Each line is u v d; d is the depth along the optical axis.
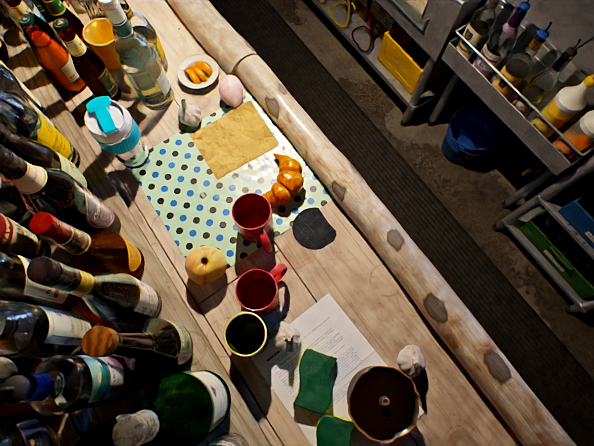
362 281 0.880
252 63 1.001
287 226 0.916
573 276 1.664
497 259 1.863
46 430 0.635
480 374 0.779
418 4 1.482
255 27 2.268
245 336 0.835
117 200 0.868
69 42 0.836
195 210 0.928
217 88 1.033
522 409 0.747
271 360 0.827
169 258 0.914
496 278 1.830
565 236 1.713
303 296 0.869
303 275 0.883
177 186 0.946
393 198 1.950
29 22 0.835
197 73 1.021
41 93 0.951
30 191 0.613
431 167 2.007
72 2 1.118
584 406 1.667
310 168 0.962
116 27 0.788
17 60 0.980
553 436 0.734
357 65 2.196
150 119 1.004
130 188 0.946
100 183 0.880
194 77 1.015
